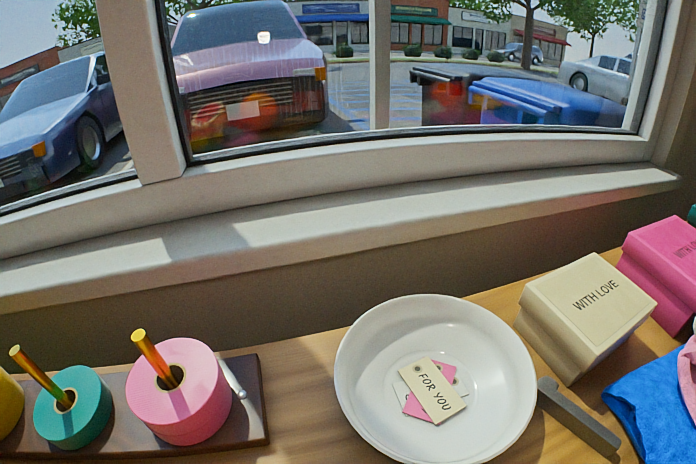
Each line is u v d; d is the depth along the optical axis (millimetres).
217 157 335
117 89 238
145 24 214
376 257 396
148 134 272
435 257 424
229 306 380
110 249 293
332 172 352
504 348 237
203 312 375
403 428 208
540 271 523
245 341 423
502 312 302
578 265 271
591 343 198
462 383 236
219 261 285
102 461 177
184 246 293
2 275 256
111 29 205
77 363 368
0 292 232
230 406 215
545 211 366
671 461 129
